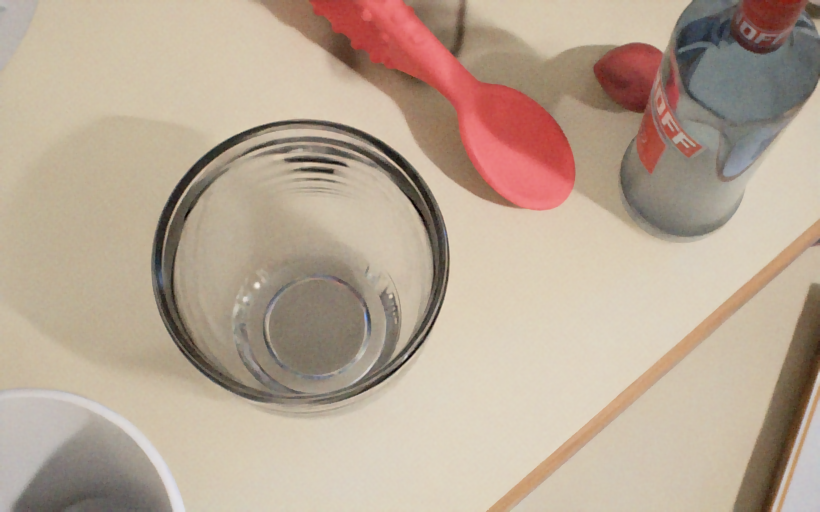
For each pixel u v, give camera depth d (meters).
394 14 0.466
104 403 0.477
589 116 0.505
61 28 0.513
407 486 0.470
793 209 0.496
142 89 0.507
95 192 0.497
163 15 0.515
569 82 0.508
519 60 0.510
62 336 0.483
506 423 0.476
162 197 0.497
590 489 0.759
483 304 0.487
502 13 0.515
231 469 0.472
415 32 0.469
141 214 0.495
